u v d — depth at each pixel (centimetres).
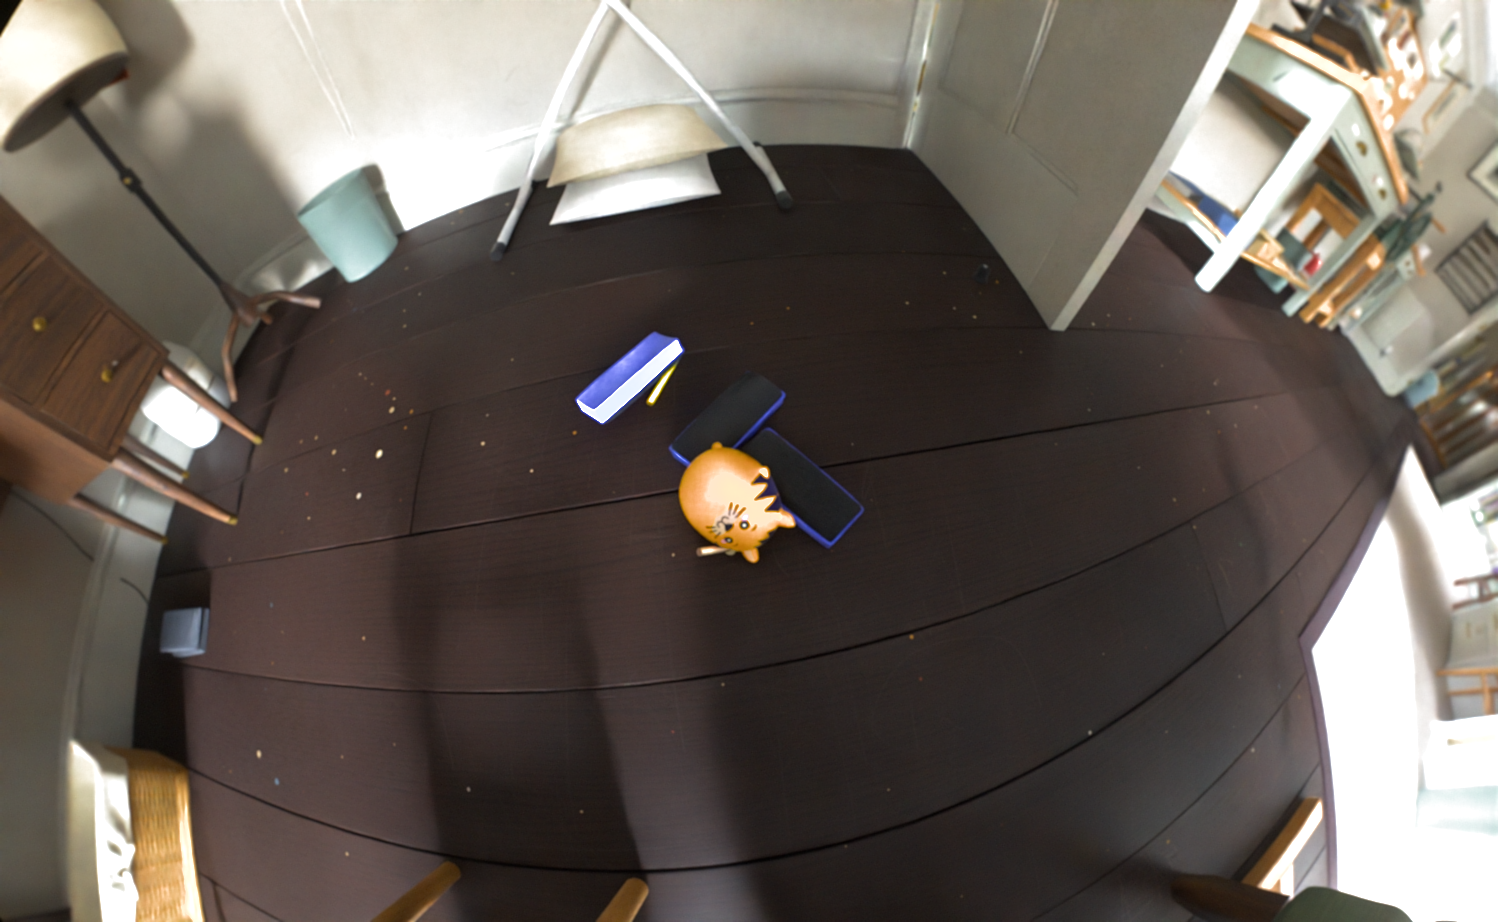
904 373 58.3
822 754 36.9
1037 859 29.6
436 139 66.0
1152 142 30.3
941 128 80.6
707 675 41.9
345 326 64.5
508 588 42.8
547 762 34.5
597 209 70.7
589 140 61.1
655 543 46.2
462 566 43.4
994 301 67.8
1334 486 55.5
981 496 50.1
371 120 51.9
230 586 35.9
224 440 49.7
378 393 55.2
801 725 38.2
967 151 73.8
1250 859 21.8
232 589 35.8
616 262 68.5
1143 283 80.7
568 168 60.1
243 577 37.2
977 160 71.5
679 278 66.2
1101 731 36.4
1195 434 57.7
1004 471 51.8
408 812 28.5
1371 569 42.5
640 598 43.4
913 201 83.4
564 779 33.9
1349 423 71.7
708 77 76.0
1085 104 38.9
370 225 66.2
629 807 33.3
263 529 41.8
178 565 34.3
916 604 44.1
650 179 70.5
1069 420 56.5
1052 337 64.9
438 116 60.9
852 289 66.1
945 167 85.0
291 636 35.2
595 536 46.2
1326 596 41.0
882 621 43.2
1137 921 22.4
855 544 47.0
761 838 32.5
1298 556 45.9
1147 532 48.3
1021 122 54.8
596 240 72.2
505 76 59.7
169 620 25.3
